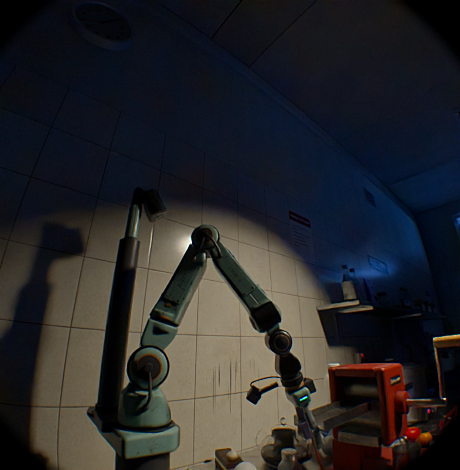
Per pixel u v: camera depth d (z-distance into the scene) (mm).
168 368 467
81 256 722
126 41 1042
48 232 684
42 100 777
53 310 633
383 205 2802
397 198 3393
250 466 587
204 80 1387
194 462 716
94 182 815
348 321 1528
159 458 393
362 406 576
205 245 573
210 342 896
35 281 627
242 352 968
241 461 654
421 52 1556
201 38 1526
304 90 1951
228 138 1347
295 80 1873
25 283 610
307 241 1510
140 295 796
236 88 1575
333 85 1895
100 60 979
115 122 937
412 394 942
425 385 979
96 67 956
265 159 1510
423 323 2539
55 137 774
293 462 573
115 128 929
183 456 704
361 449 587
